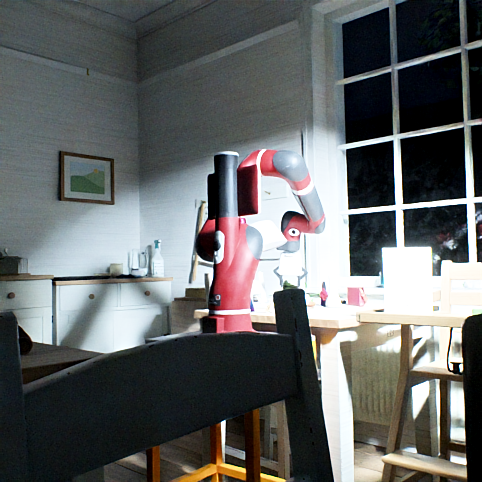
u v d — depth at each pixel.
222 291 1.762
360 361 2.784
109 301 3.556
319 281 3.097
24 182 3.617
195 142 3.835
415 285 1.716
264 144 3.402
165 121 4.064
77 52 3.943
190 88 3.882
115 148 4.134
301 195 2.181
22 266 3.153
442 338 2.067
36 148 3.688
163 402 0.425
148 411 0.412
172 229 3.985
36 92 3.706
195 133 3.837
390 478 1.794
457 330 2.043
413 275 1.718
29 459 0.325
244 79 3.528
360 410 2.773
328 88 3.220
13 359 0.328
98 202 3.970
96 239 3.981
